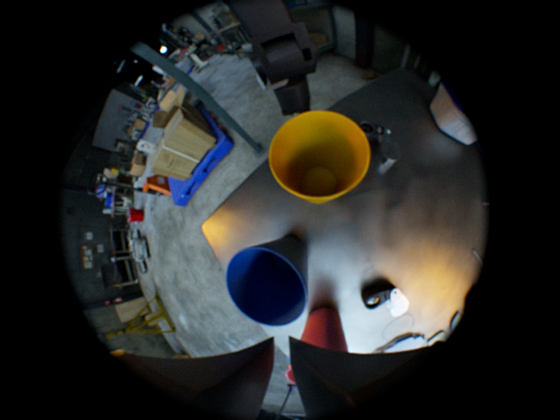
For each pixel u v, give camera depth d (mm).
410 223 117
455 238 74
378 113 136
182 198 1307
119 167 2435
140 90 3173
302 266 89
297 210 178
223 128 1200
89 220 1760
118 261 2383
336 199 159
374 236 137
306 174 173
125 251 2719
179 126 702
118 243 2698
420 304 88
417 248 108
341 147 101
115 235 2705
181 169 1026
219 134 1086
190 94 1542
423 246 104
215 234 234
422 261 102
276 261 180
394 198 129
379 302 109
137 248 1766
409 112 111
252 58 85
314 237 166
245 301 100
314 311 150
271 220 192
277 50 70
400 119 120
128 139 3938
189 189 1385
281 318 83
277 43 64
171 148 796
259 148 1011
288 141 103
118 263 2347
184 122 701
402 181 124
